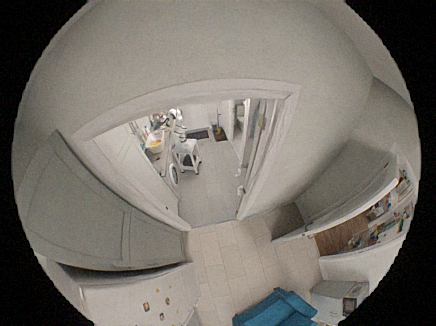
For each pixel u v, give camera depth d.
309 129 0.515
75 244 0.137
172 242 1.189
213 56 0.233
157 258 0.738
